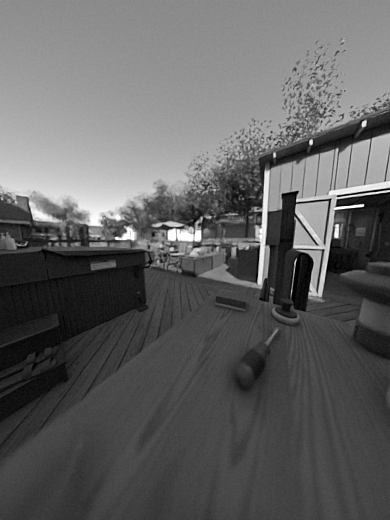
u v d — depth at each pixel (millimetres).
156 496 88
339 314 1603
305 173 2131
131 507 83
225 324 297
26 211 7646
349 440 113
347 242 3862
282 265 934
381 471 96
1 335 777
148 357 207
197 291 2455
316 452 107
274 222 896
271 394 153
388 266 188
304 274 430
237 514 81
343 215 3852
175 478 95
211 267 4317
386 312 192
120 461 103
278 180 2391
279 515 80
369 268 212
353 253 3412
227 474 97
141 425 126
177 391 158
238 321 308
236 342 241
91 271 1272
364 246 3645
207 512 82
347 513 80
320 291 2106
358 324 226
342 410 135
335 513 80
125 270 1616
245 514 81
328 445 111
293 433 119
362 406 138
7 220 6379
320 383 164
